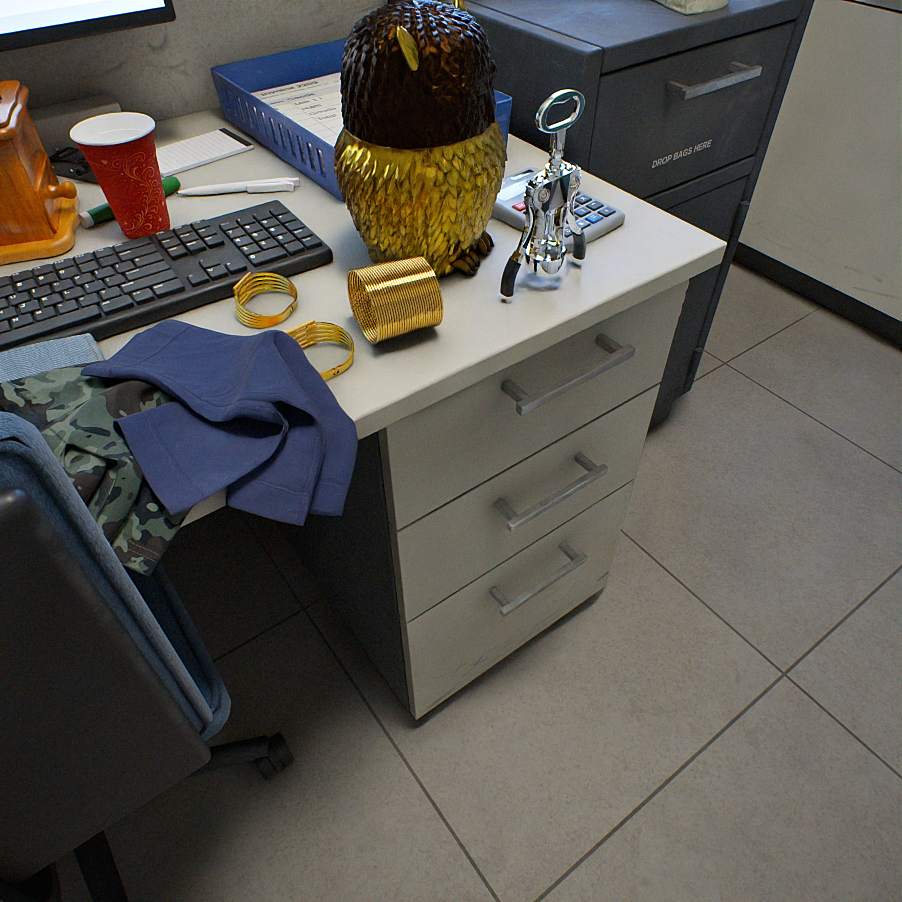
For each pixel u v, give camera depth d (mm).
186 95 989
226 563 1344
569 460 878
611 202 803
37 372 568
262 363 525
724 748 1093
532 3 960
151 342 586
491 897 954
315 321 642
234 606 1277
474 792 1049
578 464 900
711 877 969
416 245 642
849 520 1409
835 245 1764
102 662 428
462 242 663
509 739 1104
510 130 972
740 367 1753
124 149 671
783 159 1778
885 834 1006
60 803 507
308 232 714
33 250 712
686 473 1501
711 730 1113
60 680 415
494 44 925
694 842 1000
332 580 1138
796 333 1851
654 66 890
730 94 1016
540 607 1118
